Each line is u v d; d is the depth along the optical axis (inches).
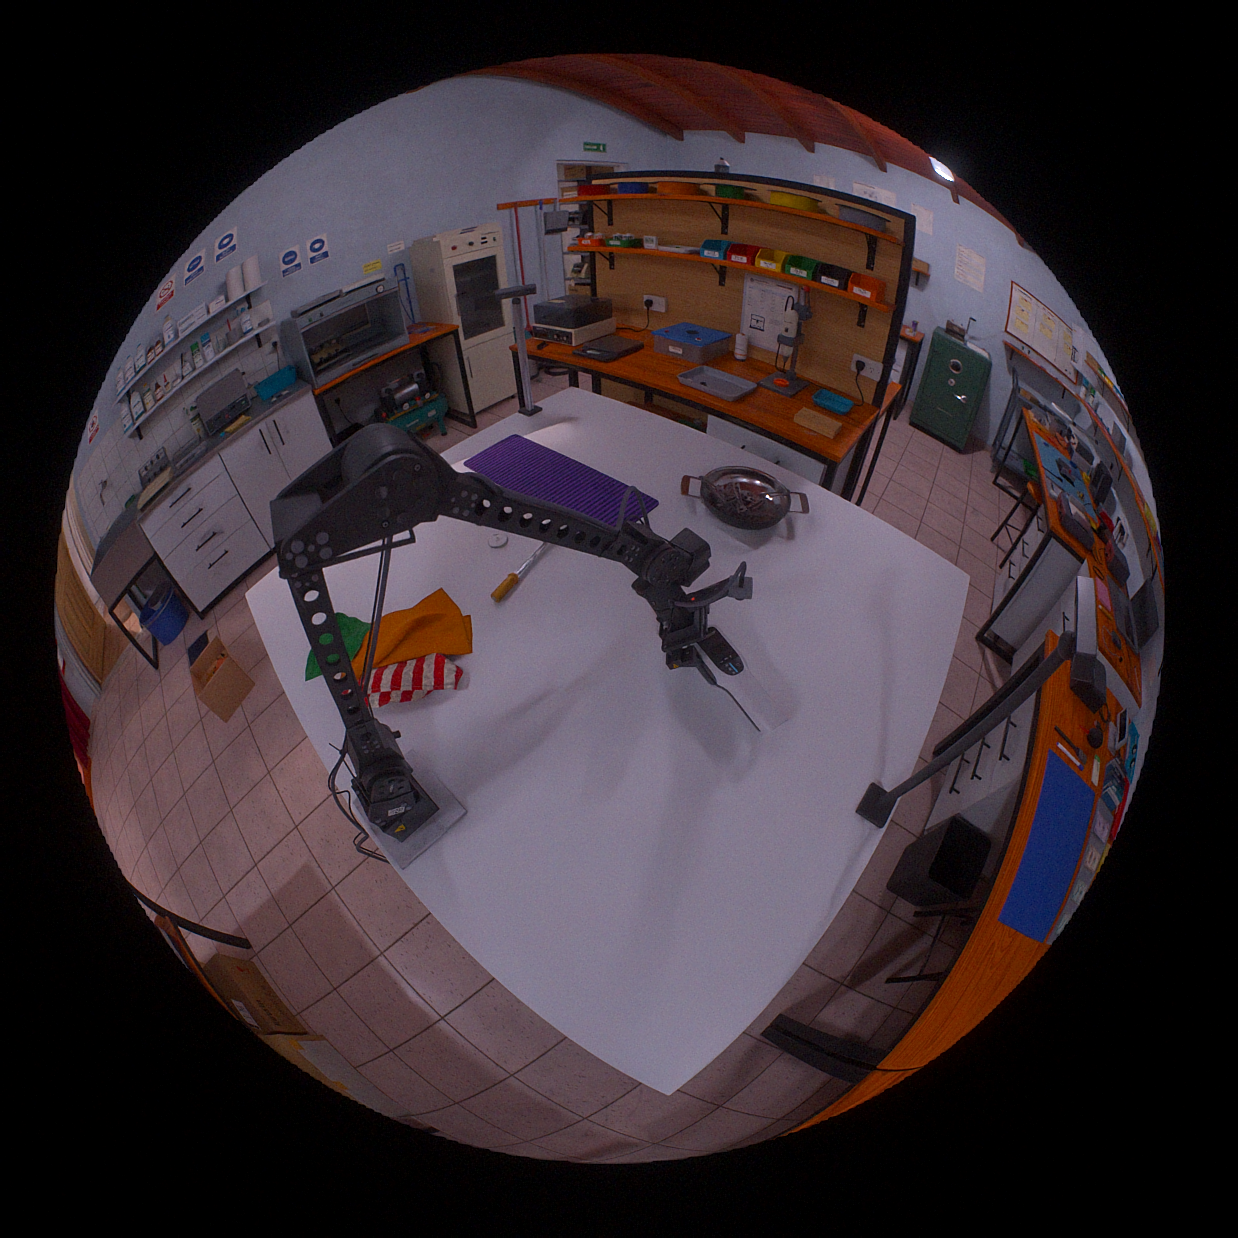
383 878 47.73
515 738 28.46
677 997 17.80
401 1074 27.20
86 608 62.66
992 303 78.96
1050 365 73.72
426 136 57.94
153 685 64.63
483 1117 23.57
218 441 63.26
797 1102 22.95
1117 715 22.39
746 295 57.52
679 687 30.53
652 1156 16.54
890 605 34.28
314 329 76.93
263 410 68.45
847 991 35.40
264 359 74.35
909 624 32.93
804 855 22.68
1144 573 28.21
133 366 36.39
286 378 74.18
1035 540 55.60
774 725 25.99
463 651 32.34
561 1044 34.34
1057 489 51.74
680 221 54.04
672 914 21.16
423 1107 22.53
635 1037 16.18
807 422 49.15
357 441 11.80
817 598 34.99
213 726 60.14
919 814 49.97
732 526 40.53
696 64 32.25
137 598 69.12
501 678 31.32
